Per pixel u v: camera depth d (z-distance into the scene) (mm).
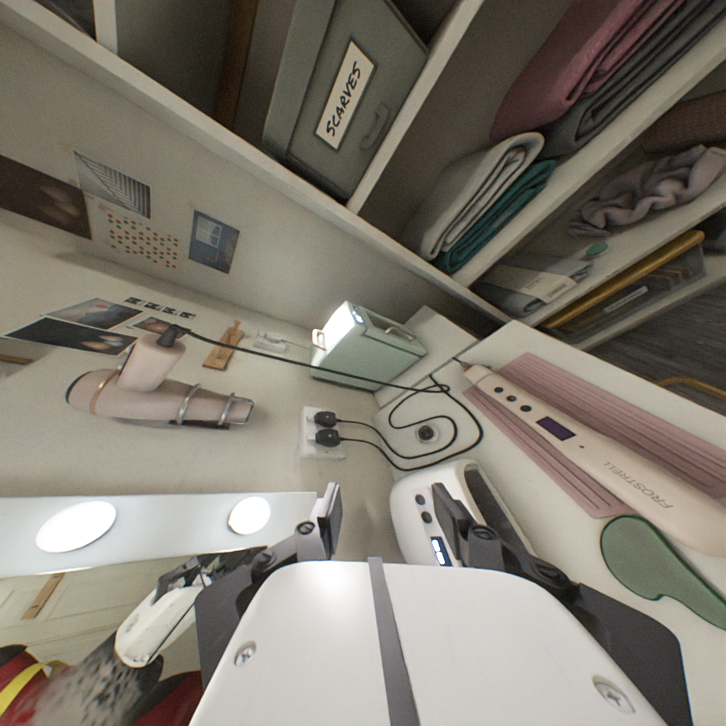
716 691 157
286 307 870
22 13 214
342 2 249
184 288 750
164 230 627
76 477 261
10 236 553
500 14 419
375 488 448
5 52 394
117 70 244
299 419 499
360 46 272
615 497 222
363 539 356
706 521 156
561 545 243
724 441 189
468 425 381
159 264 696
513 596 65
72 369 360
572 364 294
